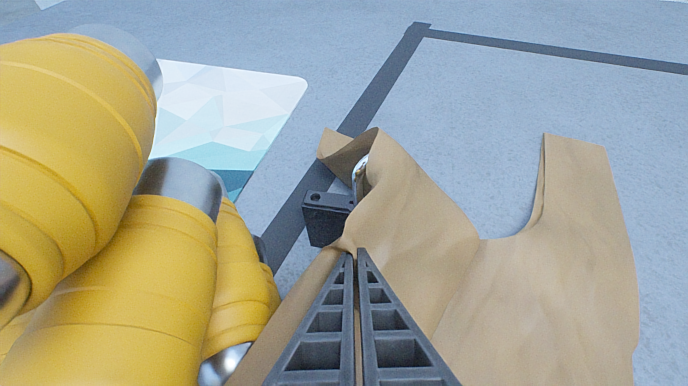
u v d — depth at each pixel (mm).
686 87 335
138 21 485
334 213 193
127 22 484
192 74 379
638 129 296
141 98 91
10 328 86
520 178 263
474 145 290
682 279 205
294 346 84
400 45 411
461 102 331
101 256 82
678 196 247
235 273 128
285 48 417
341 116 323
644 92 332
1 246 51
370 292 115
